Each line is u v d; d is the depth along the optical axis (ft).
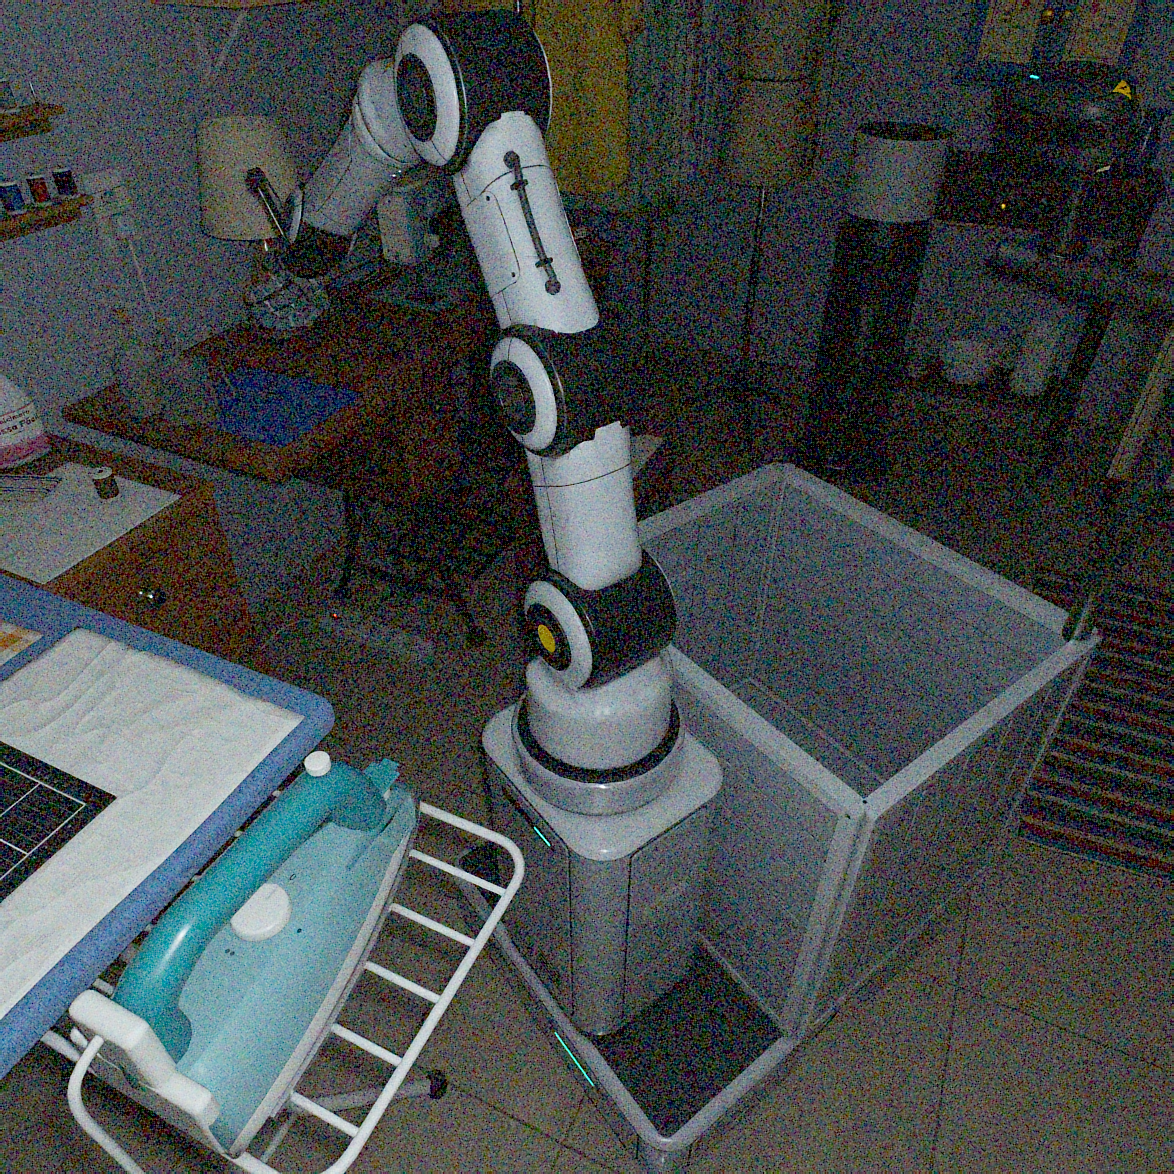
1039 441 9.546
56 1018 1.866
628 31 6.430
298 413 4.631
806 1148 4.123
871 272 7.619
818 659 5.078
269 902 1.813
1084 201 2.964
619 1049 3.900
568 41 6.720
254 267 5.239
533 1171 4.046
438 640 6.952
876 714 4.875
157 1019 1.526
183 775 2.301
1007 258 3.240
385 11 6.453
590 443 2.469
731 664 5.480
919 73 8.296
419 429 5.262
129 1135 4.160
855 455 8.728
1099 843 5.424
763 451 9.357
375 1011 4.628
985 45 7.462
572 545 2.655
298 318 4.236
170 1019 1.552
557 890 3.347
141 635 2.746
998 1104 4.276
